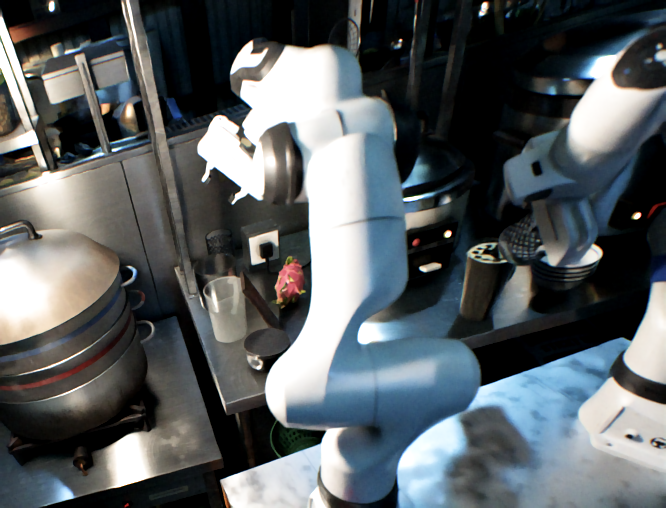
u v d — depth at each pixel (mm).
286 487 913
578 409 890
